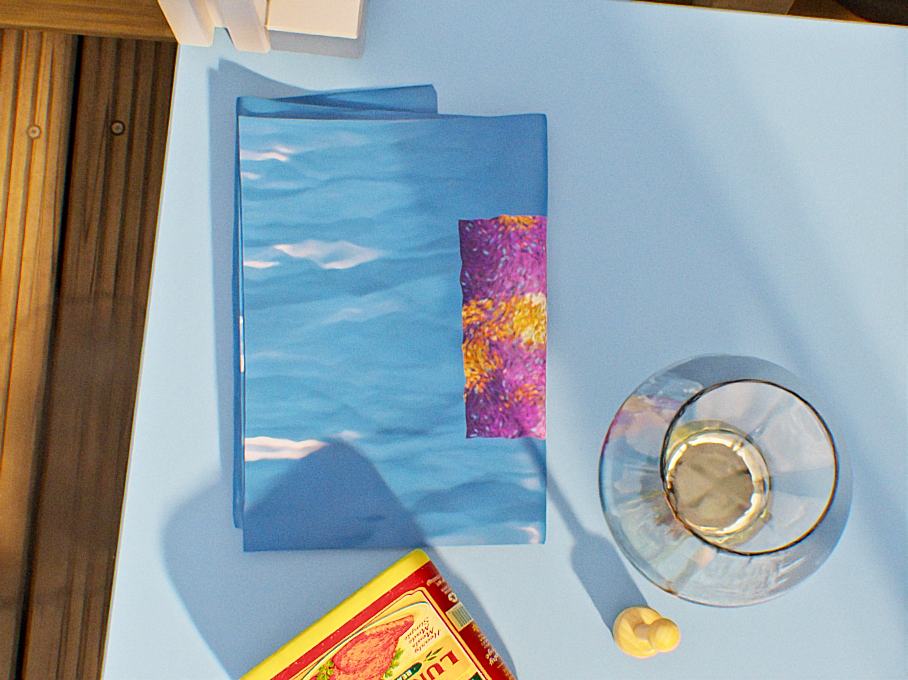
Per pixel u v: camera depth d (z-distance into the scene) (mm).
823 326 933
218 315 933
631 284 935
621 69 947
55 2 1540
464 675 859
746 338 932
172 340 931
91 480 1637
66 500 1635
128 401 1644
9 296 1654
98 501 1635
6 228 1660
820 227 938
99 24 1538
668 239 937
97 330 1651
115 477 1637
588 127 943
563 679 914
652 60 947
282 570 919
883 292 935
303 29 912
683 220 938
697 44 948
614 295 934
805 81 946
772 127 944
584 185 940
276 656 860
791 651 916
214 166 941
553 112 944
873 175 941
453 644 862
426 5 950
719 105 945
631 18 949
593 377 930
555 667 915
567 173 941
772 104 945
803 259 936
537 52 948
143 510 922
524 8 950
